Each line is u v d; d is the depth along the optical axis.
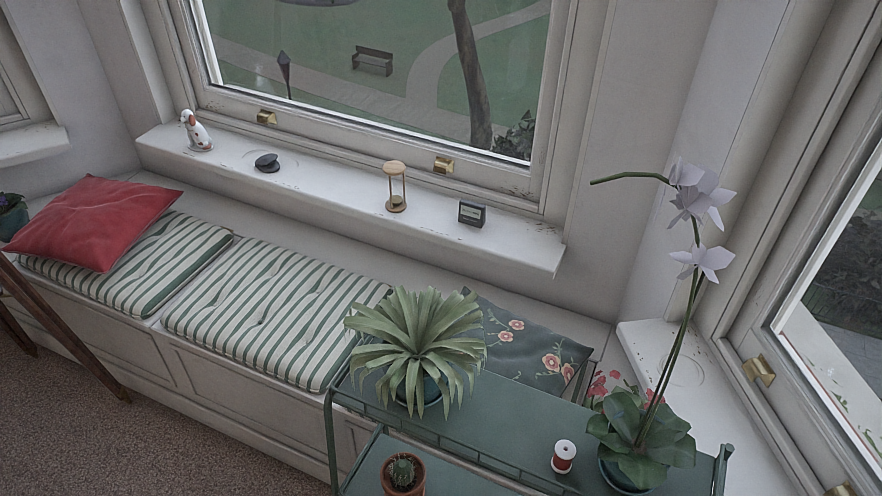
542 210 1.482
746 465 1.027
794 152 0.924
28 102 1.777
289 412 1.503
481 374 0.934
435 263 1.682
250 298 1.515
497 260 1.426
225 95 1.745
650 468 0.735
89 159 1.908
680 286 1.189
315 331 1.451
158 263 1.617
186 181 1.954
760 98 0.910
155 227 1.719
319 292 1.559
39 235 1.572
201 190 1.929
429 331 0.864
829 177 0.890
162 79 1.769
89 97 1.801
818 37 0.854
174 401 1.786
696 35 1.025
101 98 1.820
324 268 1.608
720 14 0.976
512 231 1.472
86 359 1.676
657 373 1.166
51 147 1.733
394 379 0.767
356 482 1.093
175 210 1.795
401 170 1.443
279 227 1.799
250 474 1.687
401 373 0.788
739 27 0.932
